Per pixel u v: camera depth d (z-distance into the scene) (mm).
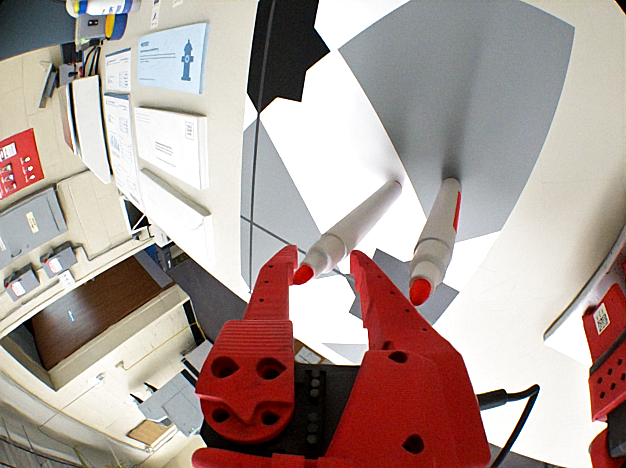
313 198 237
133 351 2500
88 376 1917
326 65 171
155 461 3892
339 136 195
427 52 128
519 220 141
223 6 188
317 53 169
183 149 305
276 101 211
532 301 152
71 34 391
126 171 505
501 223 149
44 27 289
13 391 969
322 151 210
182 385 2737
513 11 79
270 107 218
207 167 312
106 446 2340
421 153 164
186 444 5040
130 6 237
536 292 148
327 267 104
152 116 321
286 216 268
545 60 84
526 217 136
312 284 292
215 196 330
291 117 211
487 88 118
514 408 194
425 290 67
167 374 3292
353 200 214
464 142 143
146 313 2708
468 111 132
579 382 133
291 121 213
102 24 296
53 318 2124
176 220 405
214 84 244
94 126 490
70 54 588
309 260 98
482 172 144
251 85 217
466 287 186
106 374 2170
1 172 740
